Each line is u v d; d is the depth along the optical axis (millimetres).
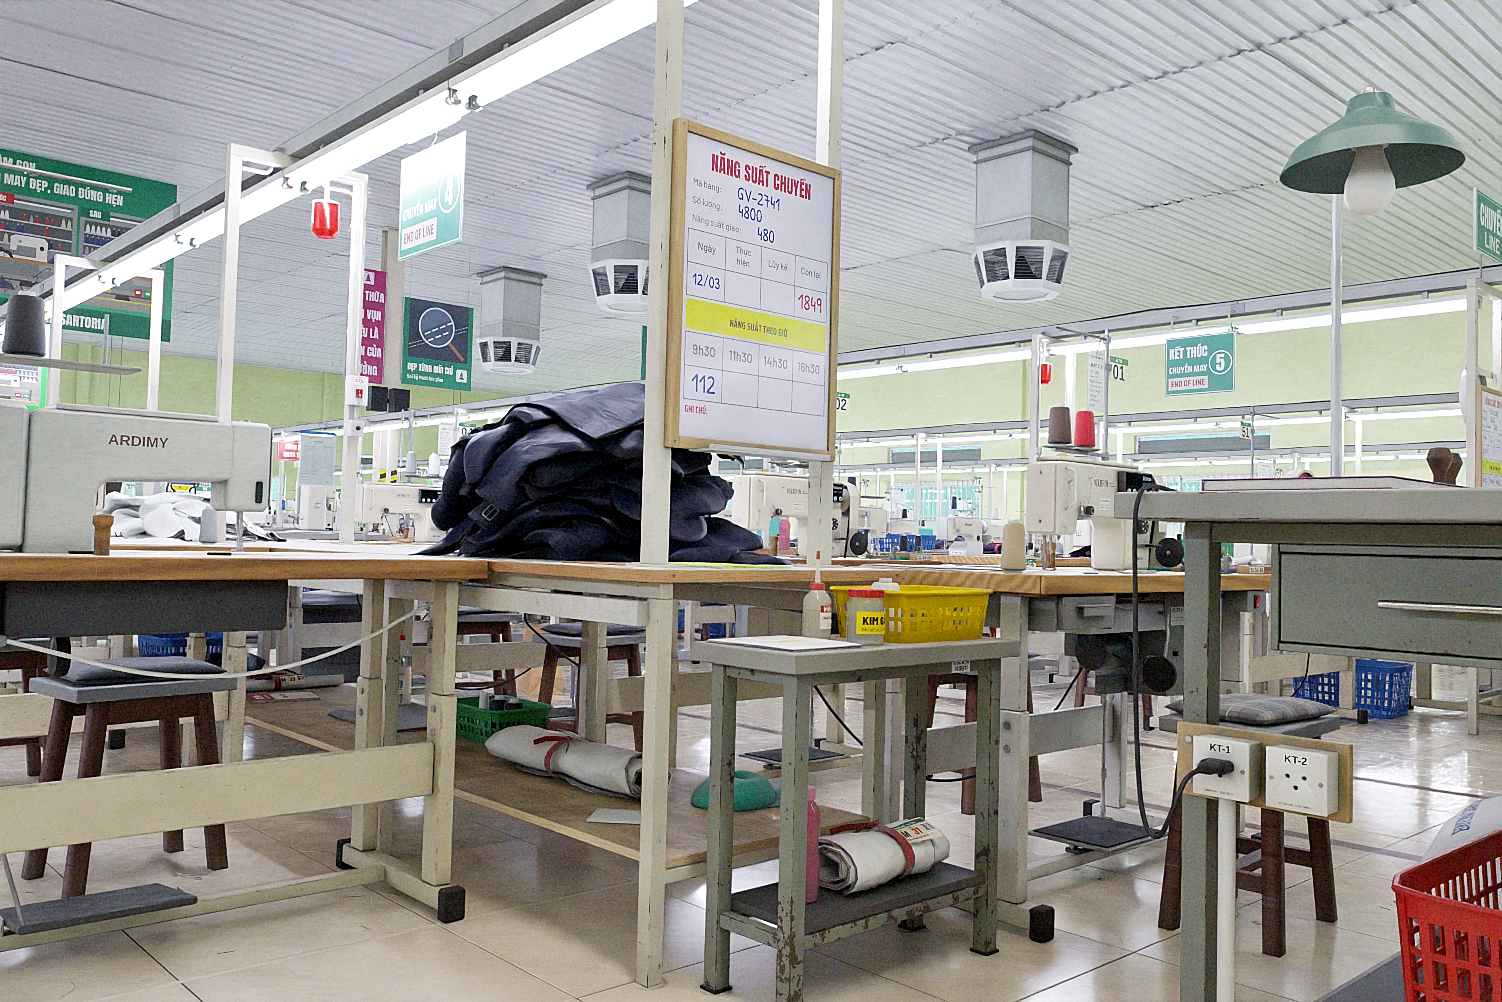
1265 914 2407
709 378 2369
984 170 11870
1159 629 3087
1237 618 3192
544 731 2975
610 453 2549
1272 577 1456
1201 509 1428
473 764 3015
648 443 2313
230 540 4235
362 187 4446
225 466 2380
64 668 2289
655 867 2147
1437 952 1507
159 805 2152
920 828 2313
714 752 2144
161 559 2081
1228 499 1404
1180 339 6844
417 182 3862
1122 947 2415
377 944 2321
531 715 3338
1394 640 1349
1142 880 2908
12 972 2129
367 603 2800
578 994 2095
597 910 2566
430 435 32562
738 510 3875
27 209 12795
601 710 3675
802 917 2001
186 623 2278
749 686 4128
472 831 3216
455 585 2541
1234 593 3094
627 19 2912
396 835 3154
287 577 2230
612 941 2373
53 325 5914
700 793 2613
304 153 4245
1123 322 7185
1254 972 2291
